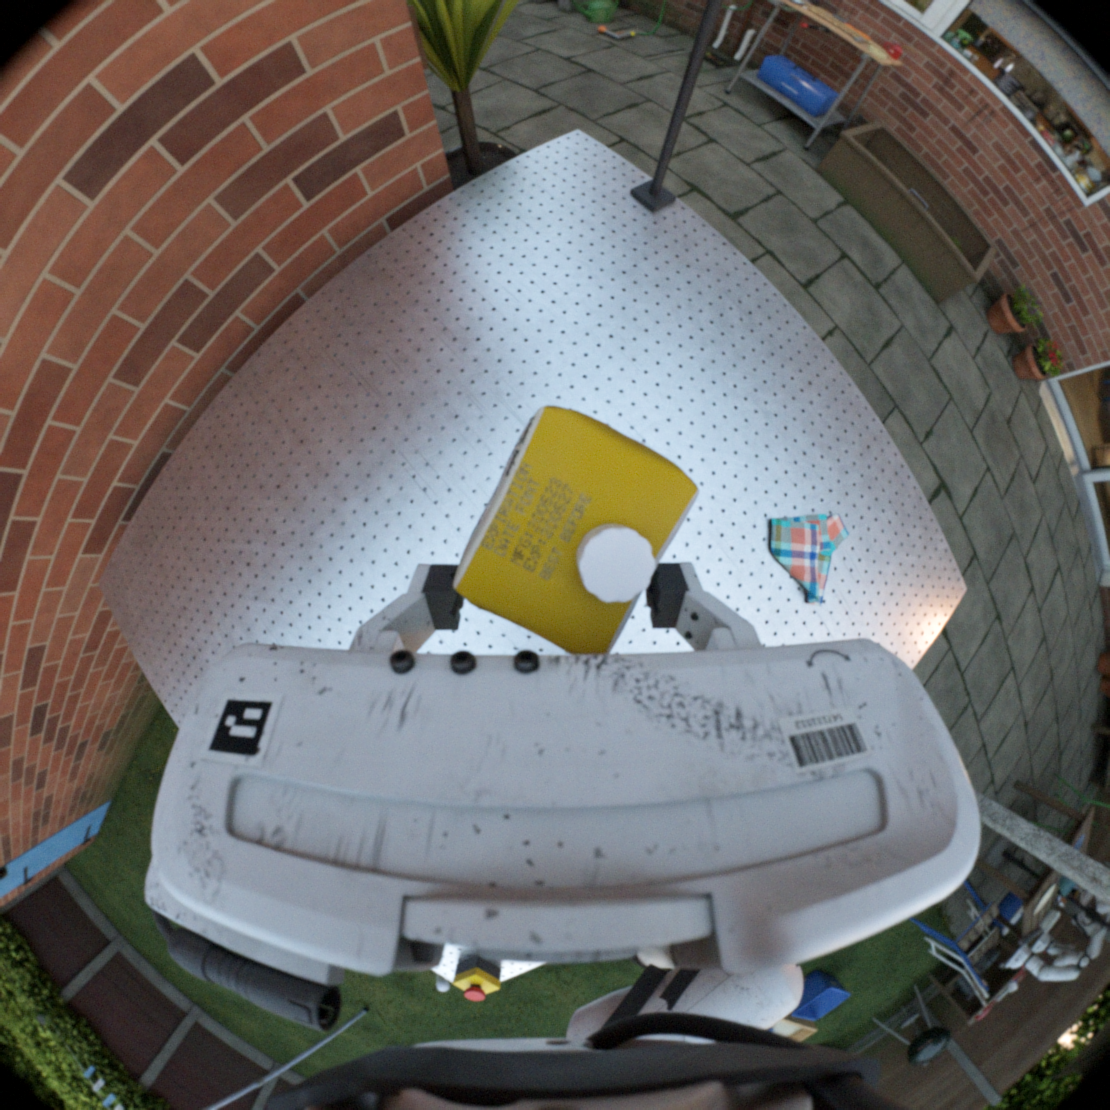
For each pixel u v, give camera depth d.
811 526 0.560
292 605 0.566
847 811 0.064
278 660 0.094
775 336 0.559
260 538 0.560
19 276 0.144
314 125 0.338
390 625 0.117
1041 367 1.230
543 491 0.120
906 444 1.406
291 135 0.329
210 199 0.327
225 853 0.055
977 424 1.407
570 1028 0.259
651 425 0.563
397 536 0.564
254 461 0.555
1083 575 1.467
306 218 0.496
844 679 0.087
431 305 0.550
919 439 1.407
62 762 0.813
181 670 0.567
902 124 0.941
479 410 0.558
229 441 0.553
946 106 0.611
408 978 1.489
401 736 0.080
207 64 0.134
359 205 0.552
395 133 0.447
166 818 0.057
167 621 0.563
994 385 1.400
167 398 0.557
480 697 0.088
